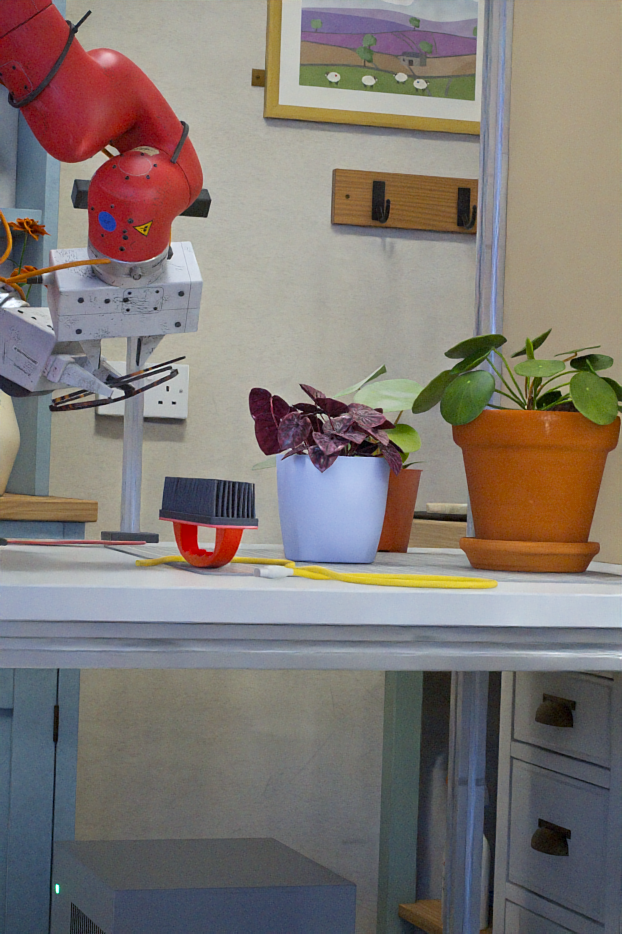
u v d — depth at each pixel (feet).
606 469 8.741
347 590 6.097
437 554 8.770
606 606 6.326
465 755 9.673
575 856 9.495
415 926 12.505
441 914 11.603
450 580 6.670
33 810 10.311
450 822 9.740
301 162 12.252
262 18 12.175
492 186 9.742
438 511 12.002
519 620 6.247
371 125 12.319
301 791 12.297
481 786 9.697
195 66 12.067
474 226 12.486
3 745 10.289
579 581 6.915
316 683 12.316
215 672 12.139
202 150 12.083
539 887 9.833
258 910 8.013
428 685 12.515
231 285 12.137
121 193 6.917
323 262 12.294
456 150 12.525
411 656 6.187
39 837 10.321
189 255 7.319
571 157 9.144
